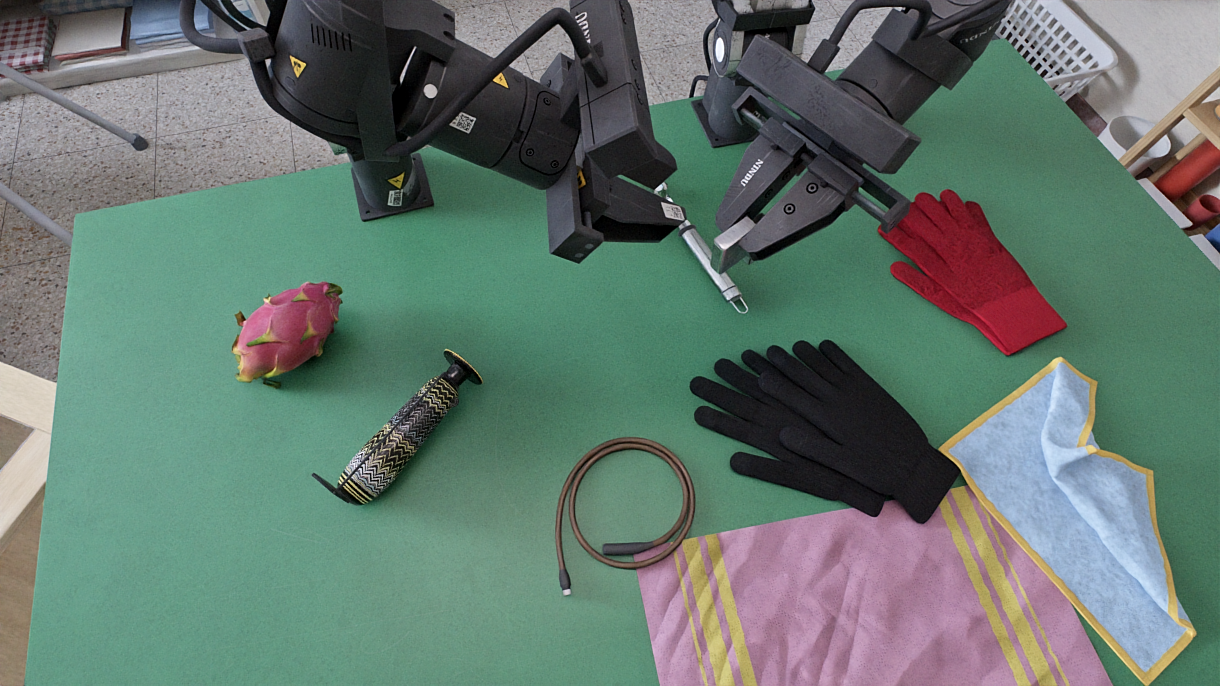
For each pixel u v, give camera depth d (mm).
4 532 955
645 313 712
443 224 763
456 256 741
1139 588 585
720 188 806
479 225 764
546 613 560
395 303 707
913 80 420
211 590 559
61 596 553
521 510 602
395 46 294
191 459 615
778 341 701
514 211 776
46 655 531
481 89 308
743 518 606
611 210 367
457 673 535
